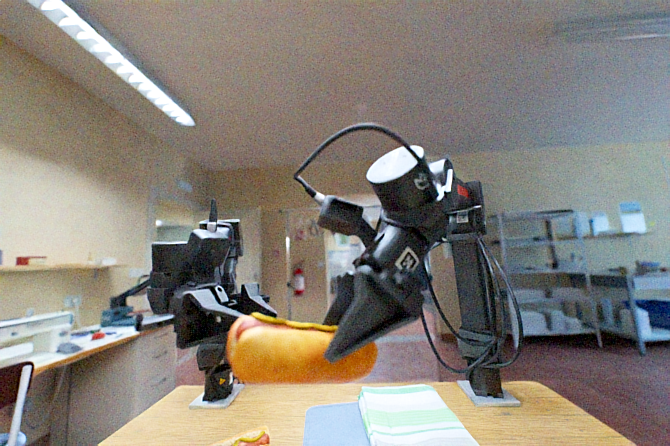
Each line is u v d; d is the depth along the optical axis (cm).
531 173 355.0
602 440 37.4
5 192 148.8
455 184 31.4
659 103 259.7
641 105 261.7
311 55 177.7
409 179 22.4
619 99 249.1
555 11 154.2
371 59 183.9
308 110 241.4
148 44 162.6
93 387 163.2
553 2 148.5
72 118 188.4
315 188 367.5
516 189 353.0
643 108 267.6
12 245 150.6
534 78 212.8
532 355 266.9
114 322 186.2
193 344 25.3
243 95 215.6
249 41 164.2
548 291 296.7
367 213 786.8
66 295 177.9
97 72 183.1
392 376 235.3
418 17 153.6
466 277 50.0
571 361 247.9
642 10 156.4
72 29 139.9
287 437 41.5
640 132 323.5
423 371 242.3
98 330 173.9
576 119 283.2
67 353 124.9
